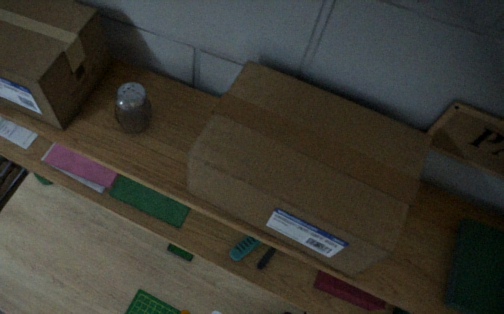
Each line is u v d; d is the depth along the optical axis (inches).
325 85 27.57
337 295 38.32
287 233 26.16
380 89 25.35
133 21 32.28
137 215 43.89
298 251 27.57
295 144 24.22
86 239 62.24
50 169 47.04
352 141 24.11
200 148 24.51
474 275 25.10
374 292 26.15
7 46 28.76
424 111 24.94
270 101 25.71
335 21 22.87
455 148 25.58
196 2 27.08
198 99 33.59
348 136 24.28
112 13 32.50
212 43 29.77
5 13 30.35
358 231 21.68
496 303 24.22
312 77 27.57
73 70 30.18
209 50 30.78
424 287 25.95
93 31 30.50
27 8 30.44
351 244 22.67
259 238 28.43
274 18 24.98
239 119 25.22
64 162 46.25
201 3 26.94
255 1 24.59
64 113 31.83
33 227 63.62
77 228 63.11
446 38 20.14
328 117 24.95
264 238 28.13
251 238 40.73
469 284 24.88
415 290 25.91
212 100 33.46
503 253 25.56
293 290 39.46
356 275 26.61
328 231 22.89
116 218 63.45
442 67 21.67
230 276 58.48
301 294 39.25
